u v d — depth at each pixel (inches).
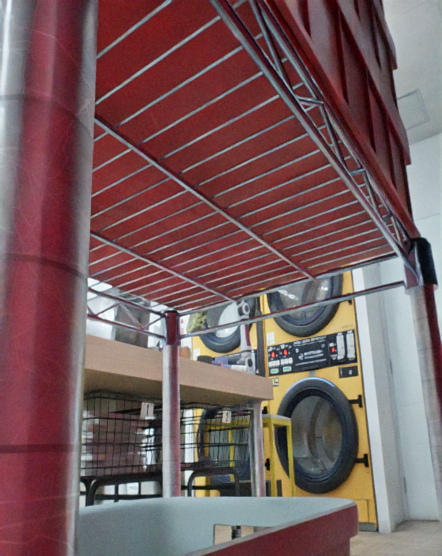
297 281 22.75
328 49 12.58
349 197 16.35
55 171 3.40
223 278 23.07
